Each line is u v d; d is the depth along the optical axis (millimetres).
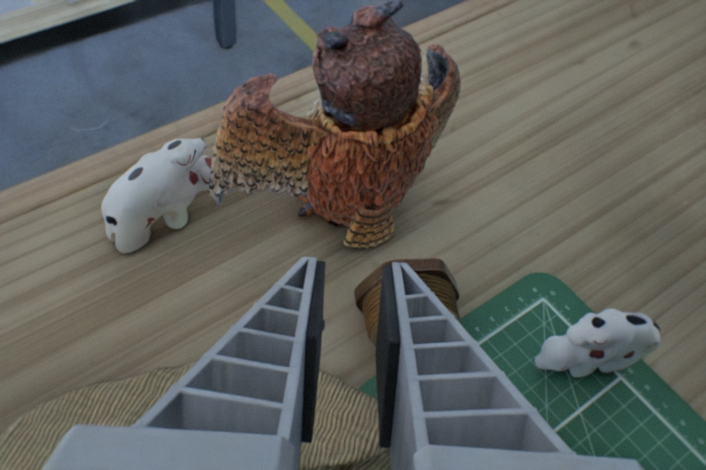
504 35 466
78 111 1590
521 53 457
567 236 373
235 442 79
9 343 308
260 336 112
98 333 314
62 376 301
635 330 295
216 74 1704
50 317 317
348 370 316
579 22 482
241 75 1711
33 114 1571
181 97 1648
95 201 356
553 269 359
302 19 1857
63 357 306
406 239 361
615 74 454
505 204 382
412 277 137
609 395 318
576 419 310
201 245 347
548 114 426
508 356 324
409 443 95
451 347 112
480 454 80
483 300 344
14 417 290
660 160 412
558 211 382
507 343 328
